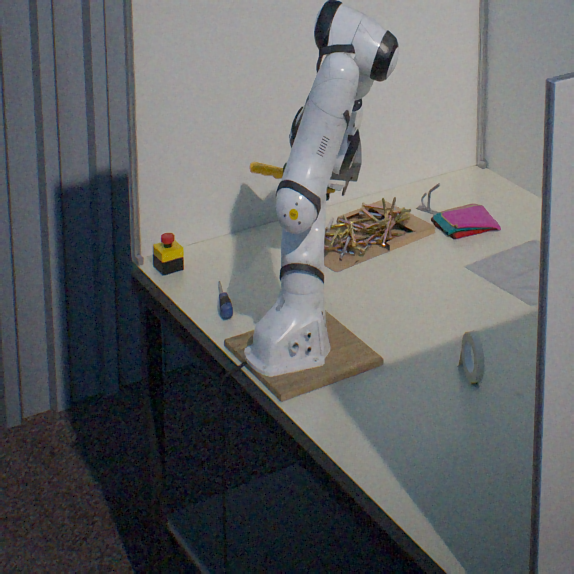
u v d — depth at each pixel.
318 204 3.249
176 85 3.914
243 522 4.128
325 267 3.910
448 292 3.776
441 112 4.492
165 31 3.861
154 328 3.956
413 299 3.736
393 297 3.746
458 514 2.864
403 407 3.239
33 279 5.066
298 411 3.219
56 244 5.057
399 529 2.822
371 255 3.981
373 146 4.359
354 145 3.638
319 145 3.265
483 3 4.481
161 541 4.109
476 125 4.590
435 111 4.477
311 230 3.380
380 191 4.410
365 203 4.323
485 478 2.981
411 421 3.184
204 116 3.985
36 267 5.064
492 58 4.504
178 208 3.994
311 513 4.171
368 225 4.130
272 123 4.124
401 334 3.559
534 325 3.609
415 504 2.894
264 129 4.112
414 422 3.181
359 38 3.287
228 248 4.018
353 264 3.925
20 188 4.969
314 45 4.158
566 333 2.357
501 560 2.728
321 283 3.386
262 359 3.358
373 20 3.329
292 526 4.112
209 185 4.039
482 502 2.902
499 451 3.076
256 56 4.048
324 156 3.274
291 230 3.257
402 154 4.432
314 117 3.260
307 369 3.358
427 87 4.439
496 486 2.955
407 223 4.136
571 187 2.297
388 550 2.817
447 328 3.590
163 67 3.879
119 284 5.273
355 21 3.299
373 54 3.286
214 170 4.039
